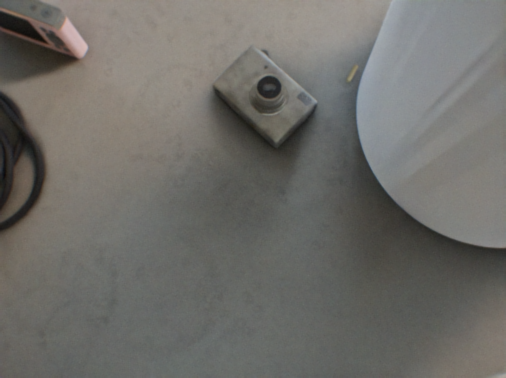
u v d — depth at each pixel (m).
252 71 0.416
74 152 0.422
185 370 0.376
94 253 0.399
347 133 0.425
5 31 0.447
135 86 0.438
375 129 0.367
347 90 0.436
